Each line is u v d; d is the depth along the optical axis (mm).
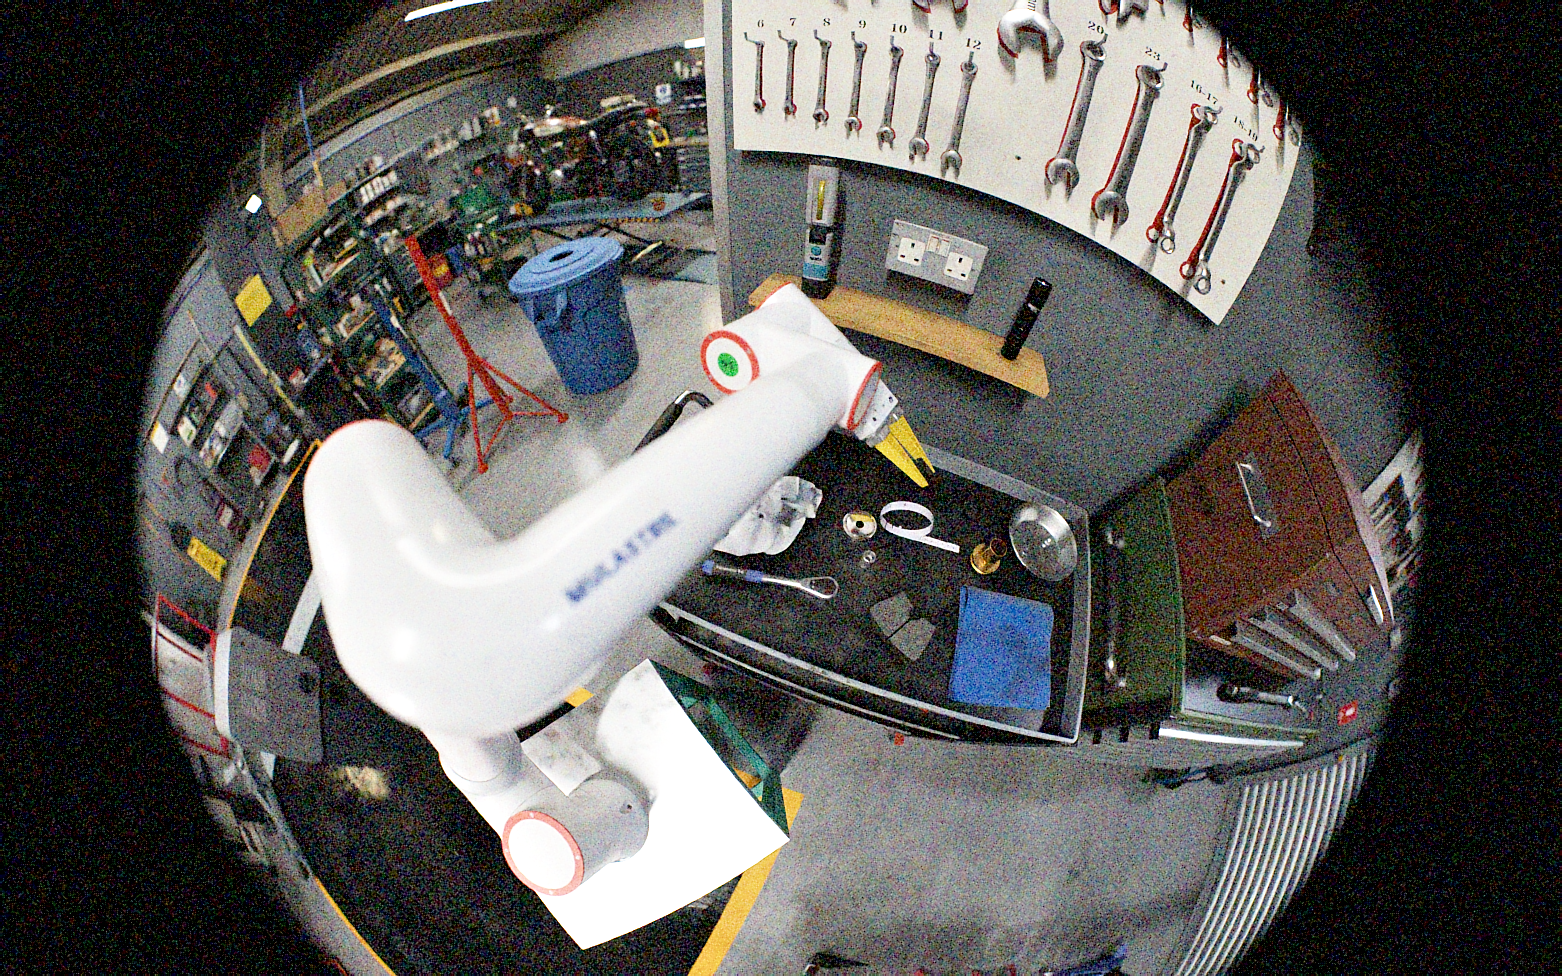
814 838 942
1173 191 194
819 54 266
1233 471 324
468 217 2071
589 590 149
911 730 1004
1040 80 189
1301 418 170
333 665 1000
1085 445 643
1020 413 668
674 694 582
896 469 660
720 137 433
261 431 1409
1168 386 442
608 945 651
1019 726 433
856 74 277
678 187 3491
